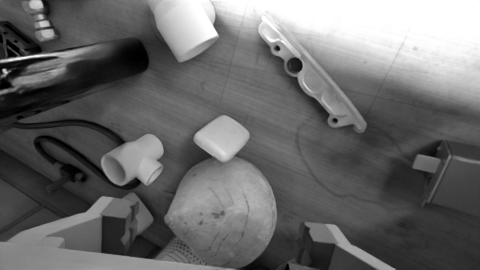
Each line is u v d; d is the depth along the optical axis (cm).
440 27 19.6
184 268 6.7
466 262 25.8
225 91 29.6
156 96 34.2
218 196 26.5
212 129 27.4
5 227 47.4
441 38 19.9
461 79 20.3
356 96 24.0
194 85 31.0
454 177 20.6
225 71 28.6
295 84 26.0
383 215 27.5
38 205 52.1
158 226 45.9
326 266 10.7
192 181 28.3
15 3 38.5
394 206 26.6
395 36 21.0
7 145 58.5
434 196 21.8
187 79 31.1
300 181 30.1
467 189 20.5
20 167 59.0
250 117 29.6
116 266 6.4
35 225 48.6
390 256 29.1
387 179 25.8
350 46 22.6
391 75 22.2
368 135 24.9
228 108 30.3
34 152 54.5
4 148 59.7
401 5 20.1
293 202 31.7
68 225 9.0
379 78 22.7
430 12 19.5
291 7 23.4
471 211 21.1
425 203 25.2
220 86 29.6
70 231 9.0
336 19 22.3
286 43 24.0
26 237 8.1
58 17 36.0
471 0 18.4
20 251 6.5
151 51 31.7
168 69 31.7
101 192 49.5
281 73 26.1
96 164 46.4
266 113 28.6
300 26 23.7
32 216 50.0
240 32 26.2
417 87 21.7
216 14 26.5
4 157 60.5
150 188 42.5
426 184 23.6
